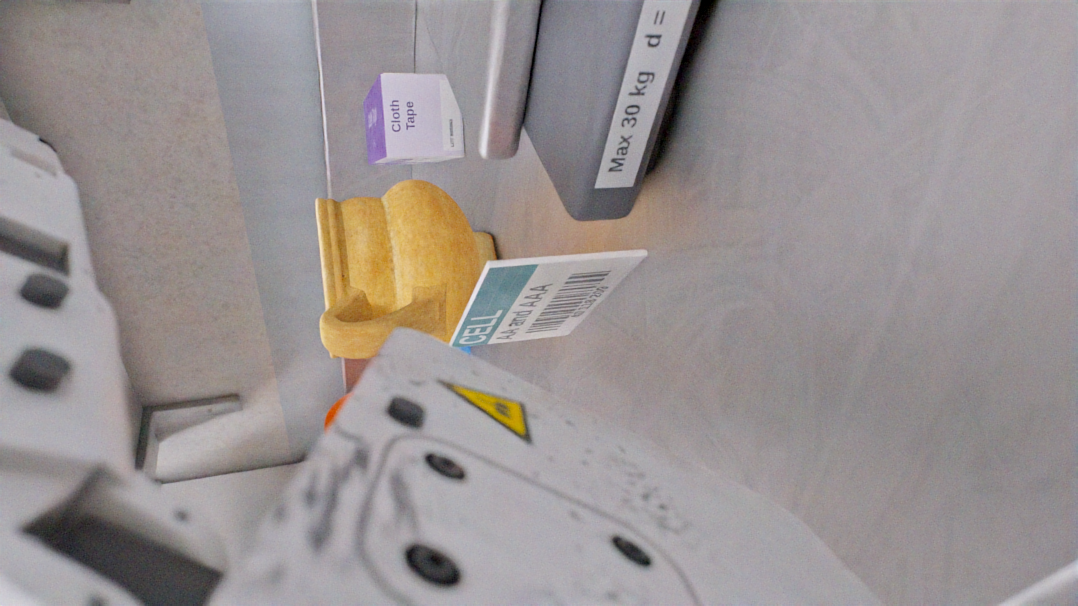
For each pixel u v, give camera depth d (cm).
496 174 37.7
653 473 9.6
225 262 74.1
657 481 9.3
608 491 7.9
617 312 23.7
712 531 8.4
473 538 5.2
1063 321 9.4
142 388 84.7
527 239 33.2
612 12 15.4
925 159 11.2
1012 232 9.9
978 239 10.4
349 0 56.0
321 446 5.4
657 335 20.9
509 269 19.8
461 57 23.7
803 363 14.6
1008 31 9.7
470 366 10.2
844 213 13.0
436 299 34.0
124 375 80.4
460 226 35.8
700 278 18.2
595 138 17.4
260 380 89.6
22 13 51.9
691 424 19.4
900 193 11.7
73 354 5.8
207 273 74.5
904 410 12.1
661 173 19.7
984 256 10.4
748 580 7.4
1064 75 9.1
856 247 12.8
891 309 12.2
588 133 17.5
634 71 16.1
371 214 35.0
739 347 16.8
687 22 15.6
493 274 20.0
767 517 10.4
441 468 6.1
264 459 102.9
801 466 14.9
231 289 77.0
